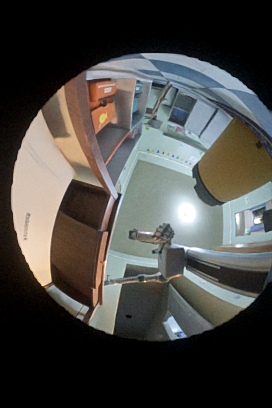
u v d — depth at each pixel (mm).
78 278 232
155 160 3391
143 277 672
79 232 348
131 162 2560
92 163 226
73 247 304
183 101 1193
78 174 541
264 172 380
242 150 498
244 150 477
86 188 492
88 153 185
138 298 1597
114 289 579
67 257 263
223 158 752
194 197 3411
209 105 896
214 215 3347
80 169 468
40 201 96
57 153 122
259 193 1699
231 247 1392
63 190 190
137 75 191
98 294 276
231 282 160
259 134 186
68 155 331
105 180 327
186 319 386
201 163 1164
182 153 2792
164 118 1773
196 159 2859
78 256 294
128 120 525
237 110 201
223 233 3124
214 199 1165
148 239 542
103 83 116
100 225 397
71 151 303
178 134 2159
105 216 437
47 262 79
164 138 2396
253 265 110
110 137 536
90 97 144
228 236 2778
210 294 534
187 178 3689
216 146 830
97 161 226
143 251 2322
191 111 1171
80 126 105
